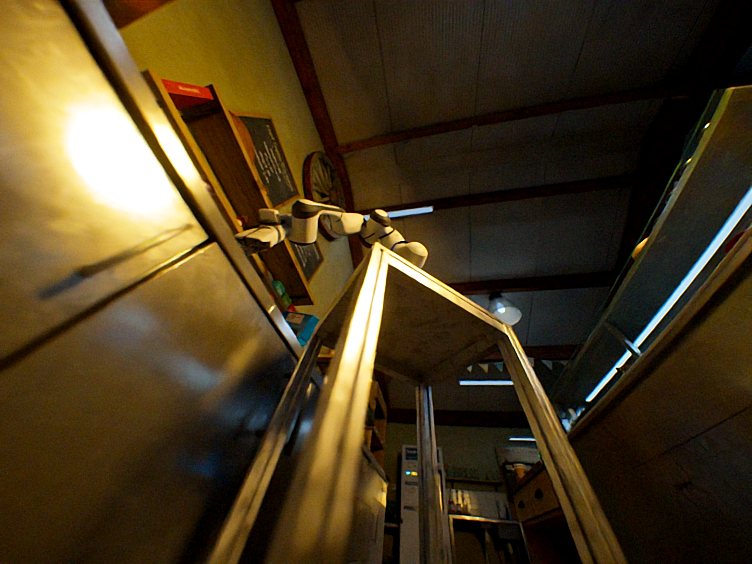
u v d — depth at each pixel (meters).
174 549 0.315
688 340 0.461
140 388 0.304
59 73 0.246
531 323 3.682
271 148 1.638
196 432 0.376
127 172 0.316
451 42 2.057
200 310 0.408
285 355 0.654
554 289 3.183
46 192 0.236
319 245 2.369
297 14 1.971
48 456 0.213
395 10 1.915
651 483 0.553
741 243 0.353
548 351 3.694
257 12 1.565
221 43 1.223
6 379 0.194
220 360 0.440
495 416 4.474
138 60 0.809
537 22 1.889
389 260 0.456
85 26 0.263
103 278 0.283
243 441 0.472
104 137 0.290
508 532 2.806
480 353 0.587
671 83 2.095
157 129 0.344
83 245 0.265
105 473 0.255
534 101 2.367
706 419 0.429
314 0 1.894
